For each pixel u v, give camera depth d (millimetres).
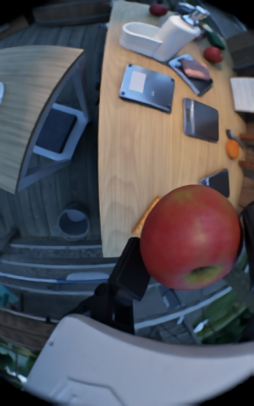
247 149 369
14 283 579
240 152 370
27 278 603
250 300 359
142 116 283
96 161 1111
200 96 282
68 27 455
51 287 642
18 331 264
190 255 53
